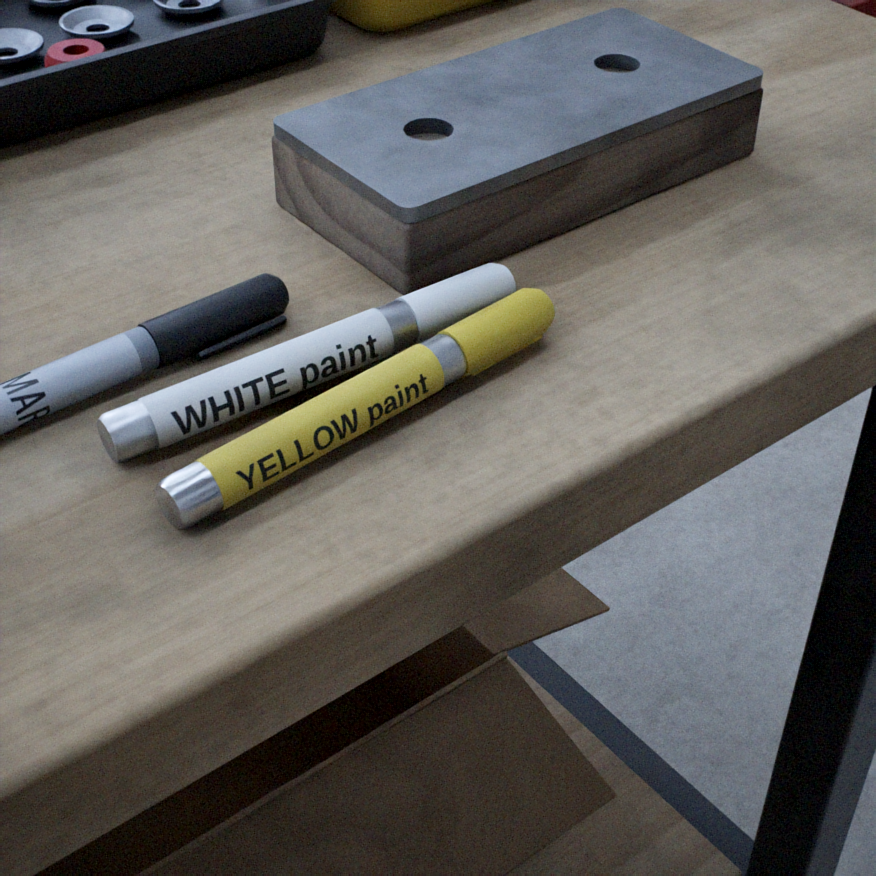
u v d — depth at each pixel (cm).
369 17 60.7
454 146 46.3
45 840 31.7
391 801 75.8
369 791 75.9
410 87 49.8
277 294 43.0
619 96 49.4
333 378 41.7
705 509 147.6
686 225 49.1
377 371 39.2
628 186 49.4
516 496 37.6
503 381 41.7
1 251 47.0
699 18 63.7
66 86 52.3
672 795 94.9
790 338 43.7
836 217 49.6
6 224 48.4
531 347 43.1
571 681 102.7
